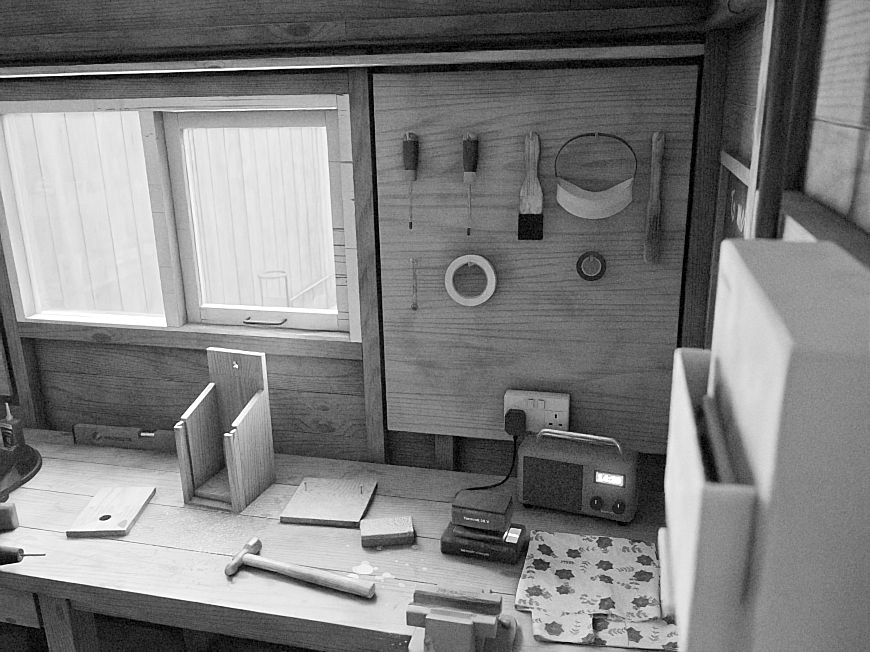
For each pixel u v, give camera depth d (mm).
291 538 1605
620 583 1423
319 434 1995
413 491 1782
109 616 2387
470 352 1762
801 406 307
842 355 298
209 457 1805
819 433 308
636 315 1642
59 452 2016
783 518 322
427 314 1760
